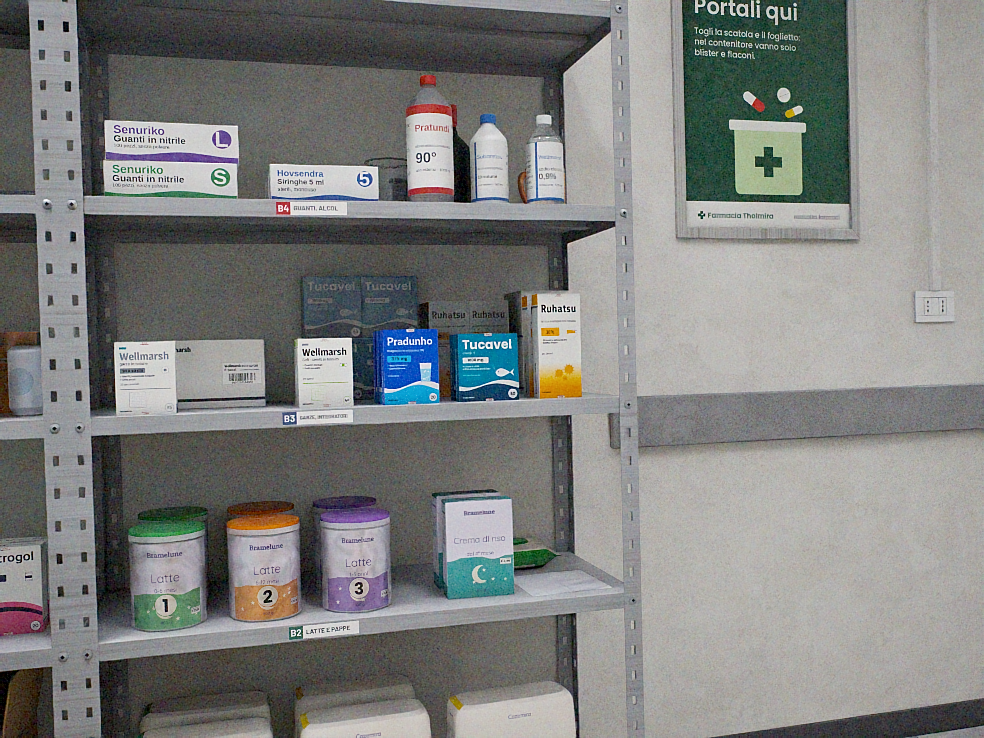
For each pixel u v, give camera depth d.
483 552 1.781
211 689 1.979
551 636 2.174
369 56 2.038
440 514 1.850
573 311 1.805
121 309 1.924
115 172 1.580
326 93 2.026
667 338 2.240
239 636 1.606
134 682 1.939
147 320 1.937
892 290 2.401
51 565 1.525
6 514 1.873
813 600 2.352
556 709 1.849
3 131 1.863
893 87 2.395
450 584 1.768
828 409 2.331
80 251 1.530
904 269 2.410
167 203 1.567
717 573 2.282
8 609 1.609
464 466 2.115
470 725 1.795
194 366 1.746
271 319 2.002
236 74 1.977
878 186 2.387
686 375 2.254
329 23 1.807
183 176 1.608
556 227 1.934
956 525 2.460
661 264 2.234
